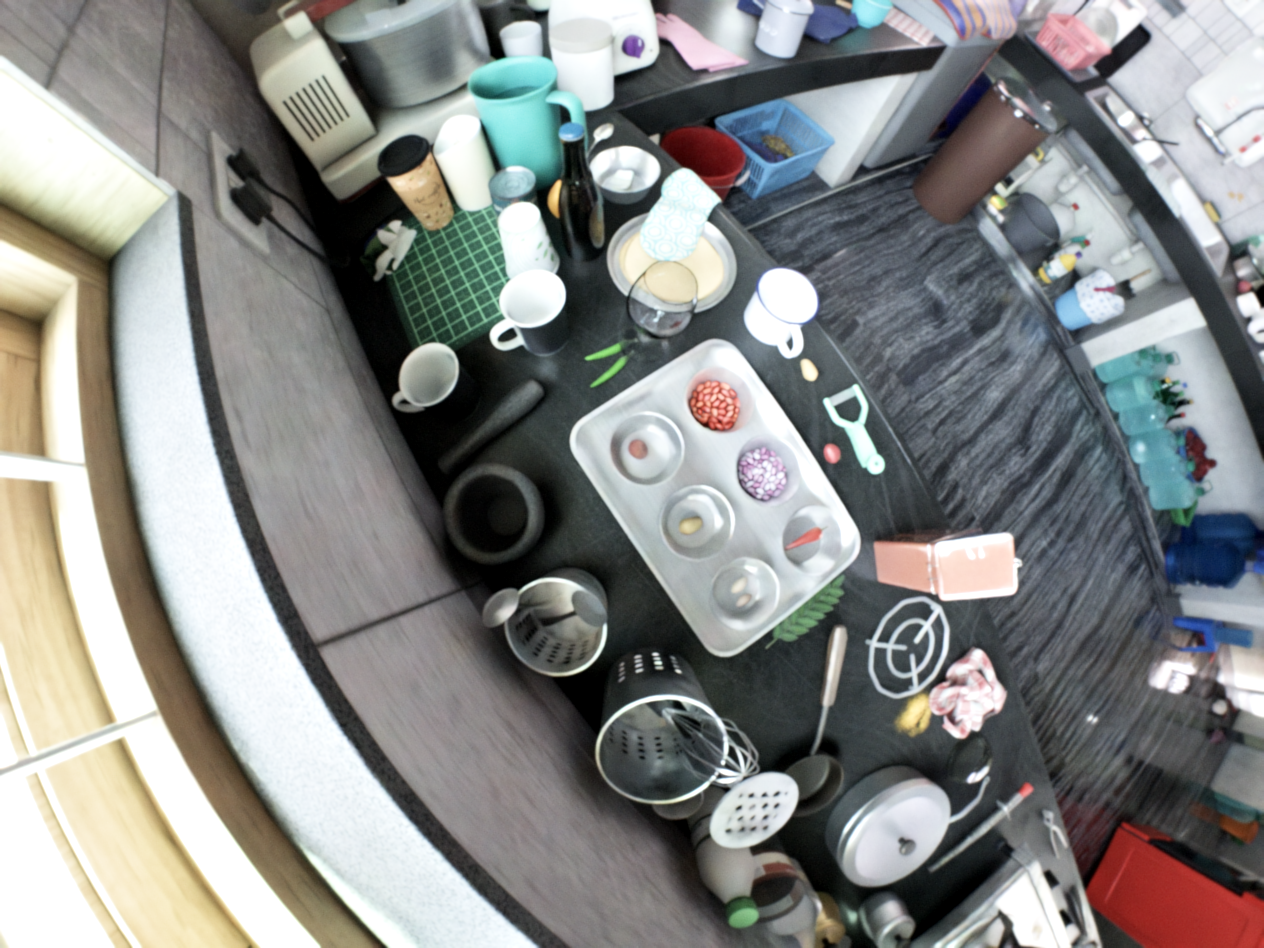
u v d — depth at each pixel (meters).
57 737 0.094
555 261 0.561
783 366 0.561
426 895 0.148
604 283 0.573
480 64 0.505
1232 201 0.632
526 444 0.544
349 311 0.568
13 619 0.097
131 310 0.190
